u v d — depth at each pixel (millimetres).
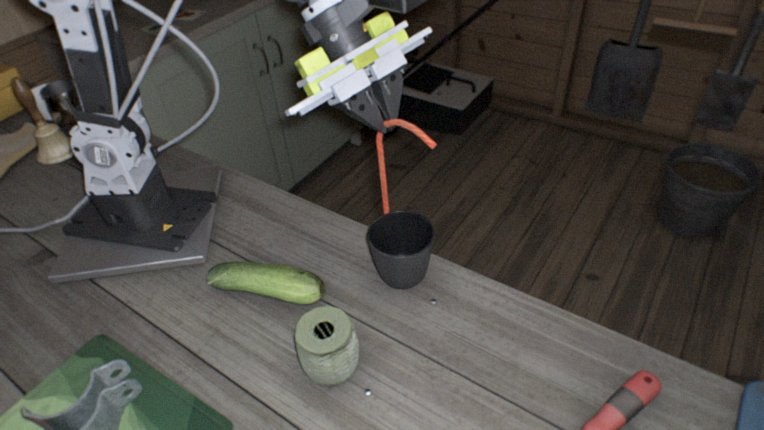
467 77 2452
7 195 908
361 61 553
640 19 1982
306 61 536
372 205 2169
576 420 527
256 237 773
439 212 2102
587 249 1884
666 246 1863
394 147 2476
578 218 2009
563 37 2300
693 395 536
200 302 686
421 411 548
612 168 2221
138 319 673
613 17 2129
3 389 611
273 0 1684
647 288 1731
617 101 2178
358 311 654
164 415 566
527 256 1883
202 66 1577
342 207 2178
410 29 2752
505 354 590
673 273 1769
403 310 649
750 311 1631
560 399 545
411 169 2335
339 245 745
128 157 692
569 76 2344
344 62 571
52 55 1585
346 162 2416
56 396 595
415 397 560
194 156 952
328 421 548
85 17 561
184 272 731
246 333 642
